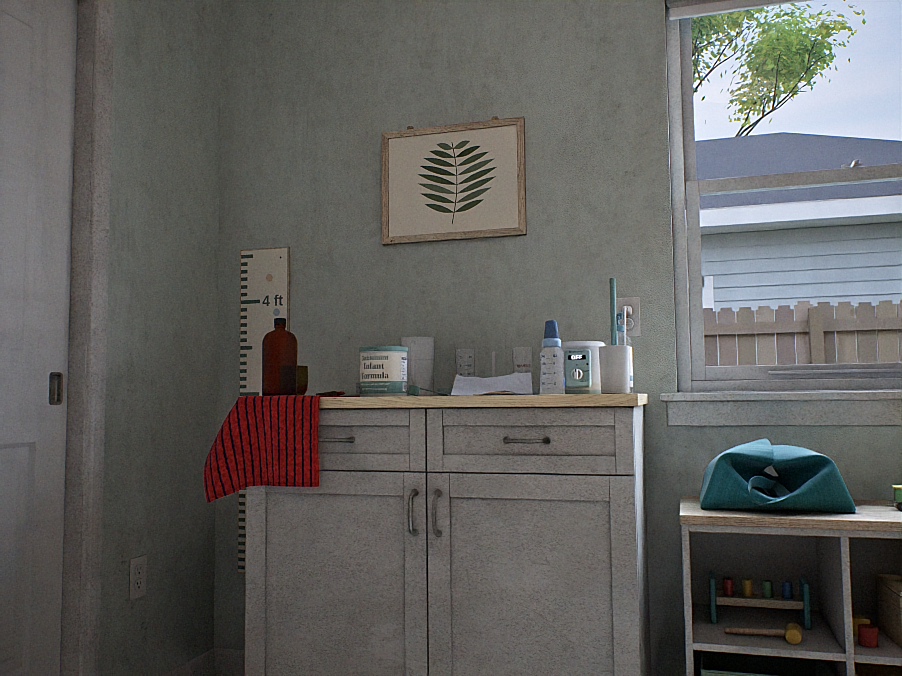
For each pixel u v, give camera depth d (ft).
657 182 7.371
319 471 6.500
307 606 6.471
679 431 7.157
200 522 8.187
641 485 6.496
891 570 6.521
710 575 6.441
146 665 7.308
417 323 7.949
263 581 6.573
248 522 6.651
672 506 7.129
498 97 7.875
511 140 7.762
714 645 5.790
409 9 8.220
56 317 6.615
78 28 6.958
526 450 6.047
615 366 5.892
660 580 7.113
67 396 6.712
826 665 5.941
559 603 5.895
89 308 6.728
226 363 8.541
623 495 5.795
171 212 7.886
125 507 7.104
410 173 8.042
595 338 7.432
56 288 6.625
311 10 8.552
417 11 8.193
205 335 8.380
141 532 7.301
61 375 6.642
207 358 8.402
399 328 8.001
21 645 6.199
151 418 7.490
